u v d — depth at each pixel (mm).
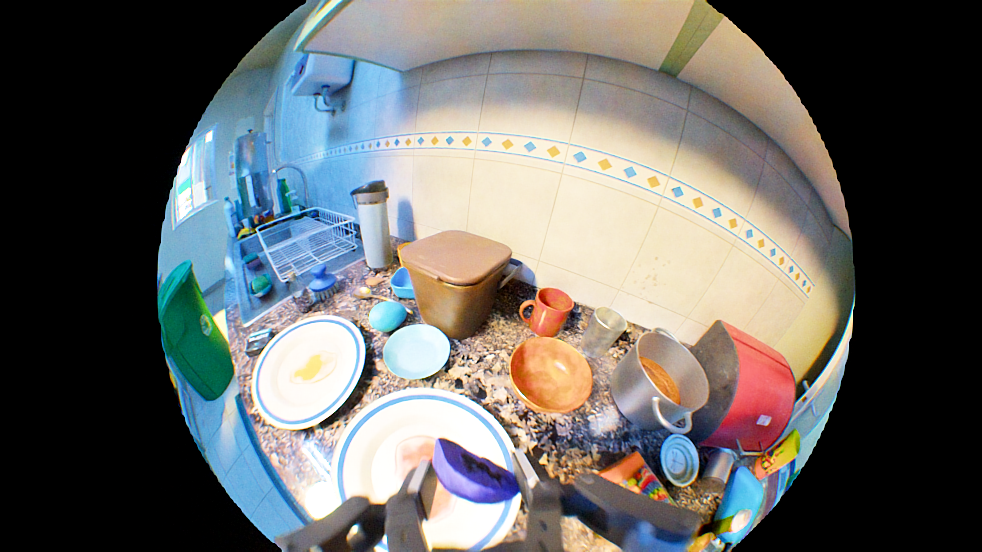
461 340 365
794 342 190
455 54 248
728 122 142
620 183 299
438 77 297
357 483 121
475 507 139
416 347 325
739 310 277
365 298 402
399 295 408
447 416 228
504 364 336
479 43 208
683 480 143
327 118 459
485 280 290
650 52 124
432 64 280
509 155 352
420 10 97
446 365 312
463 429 220
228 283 269
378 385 250
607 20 94
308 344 258
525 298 506
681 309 350
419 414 222
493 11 117
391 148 438
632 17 69
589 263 399
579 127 277
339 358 261
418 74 301
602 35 130
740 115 118
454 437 214
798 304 164
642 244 333
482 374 311
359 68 314
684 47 74
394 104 363
